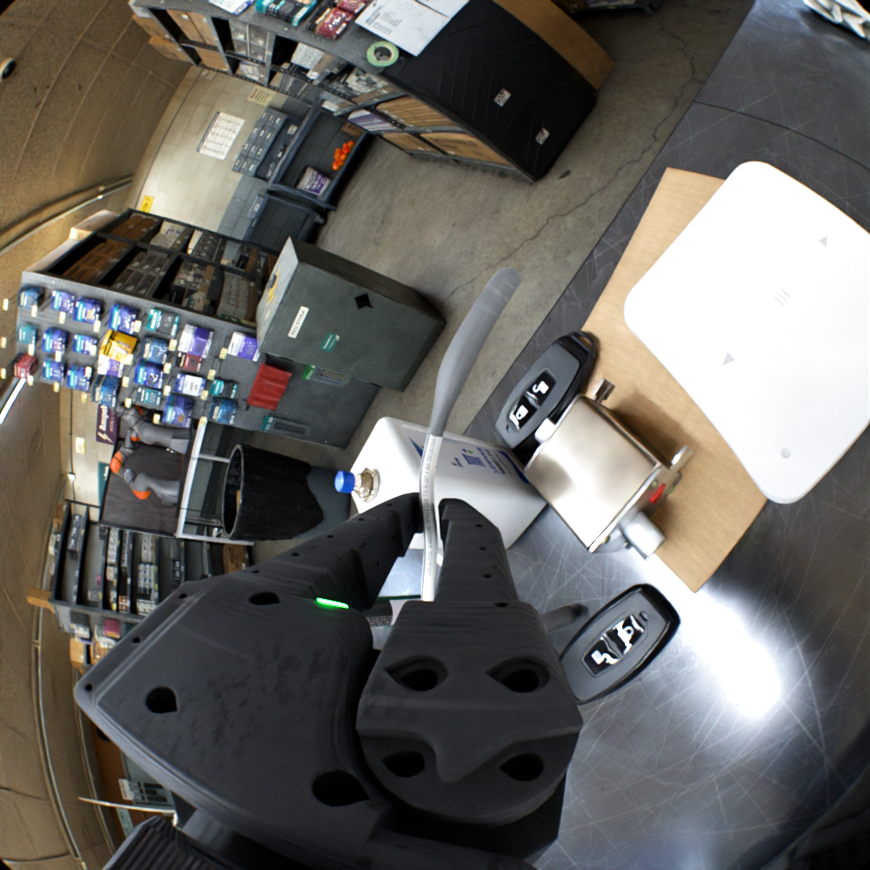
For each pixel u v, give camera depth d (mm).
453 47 1039
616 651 147
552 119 1422
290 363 2071
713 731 105
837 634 78
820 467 87
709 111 141
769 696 93
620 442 145
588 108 1413
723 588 126
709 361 126
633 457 139
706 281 129
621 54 1280
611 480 145
